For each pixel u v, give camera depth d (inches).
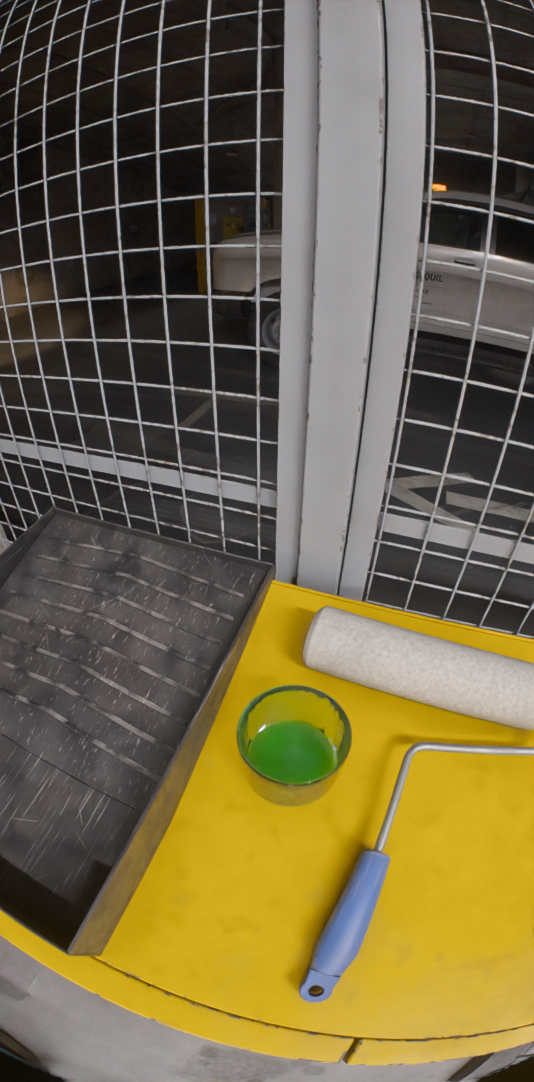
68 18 80.68
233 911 9.33
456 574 82.77
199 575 17.52
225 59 170.99
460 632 17.56
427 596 78.30
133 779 12.34
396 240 12.06
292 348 15.48
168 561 18.07
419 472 113.02
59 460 24.20
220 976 7.57
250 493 20.89
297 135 10.79
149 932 8.55
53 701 14.13
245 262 155.54
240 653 15.06
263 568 17.51
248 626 15.32
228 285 163.53
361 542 19.57
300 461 18.21
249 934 8.74
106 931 7.94
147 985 7.18
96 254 15.97
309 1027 6.05
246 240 151.69
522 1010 4.91
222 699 14.12
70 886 9.30
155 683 14.58
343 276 12.95
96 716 13.79
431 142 9.96
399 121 9.56
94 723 13.62
